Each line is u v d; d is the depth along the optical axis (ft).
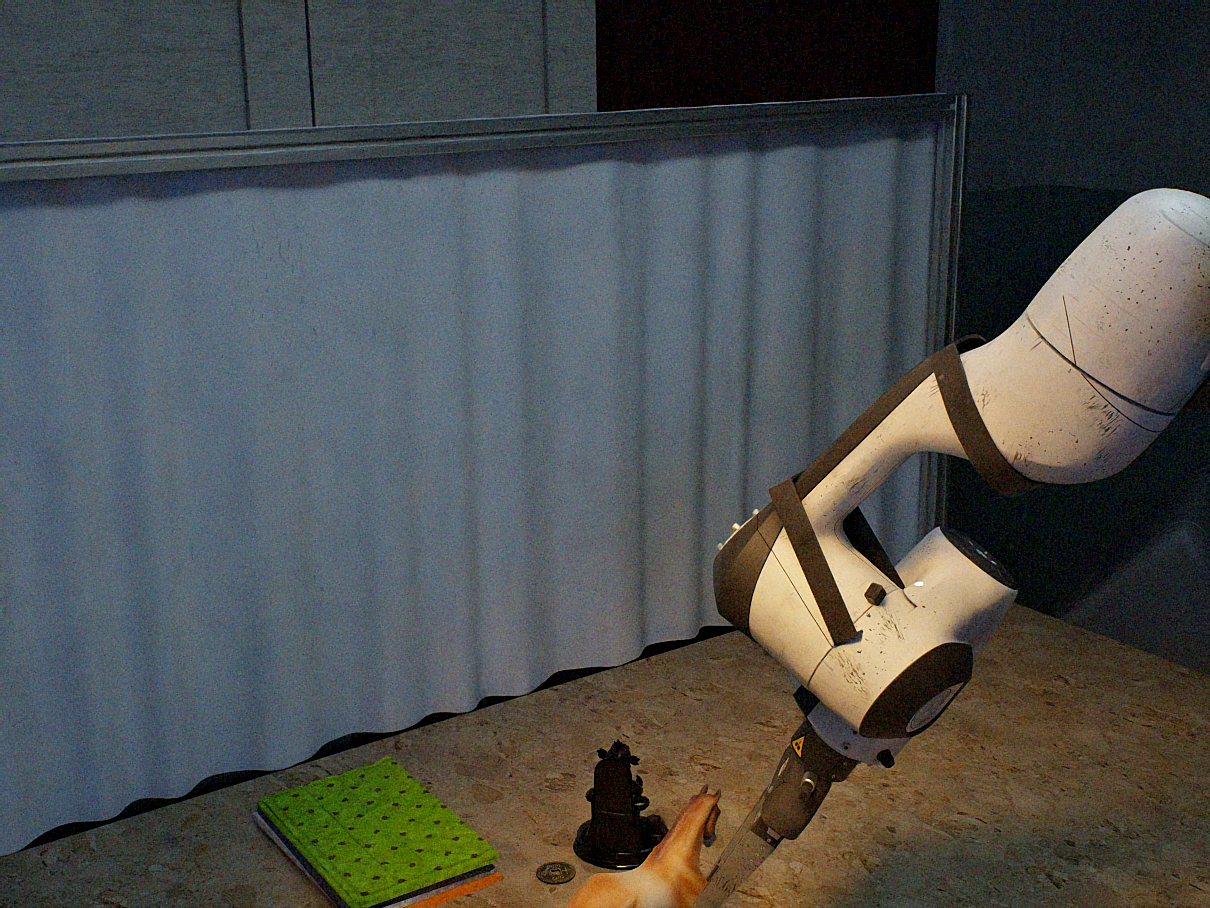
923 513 7.082
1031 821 4.999
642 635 6.348
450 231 5.353
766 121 5.939
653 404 6.157
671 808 5.101
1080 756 5.431
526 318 5.653
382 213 5.188
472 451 5.638
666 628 6.450
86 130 4.823
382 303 5.254
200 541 5.126
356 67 5.292
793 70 8.784
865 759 3.685
